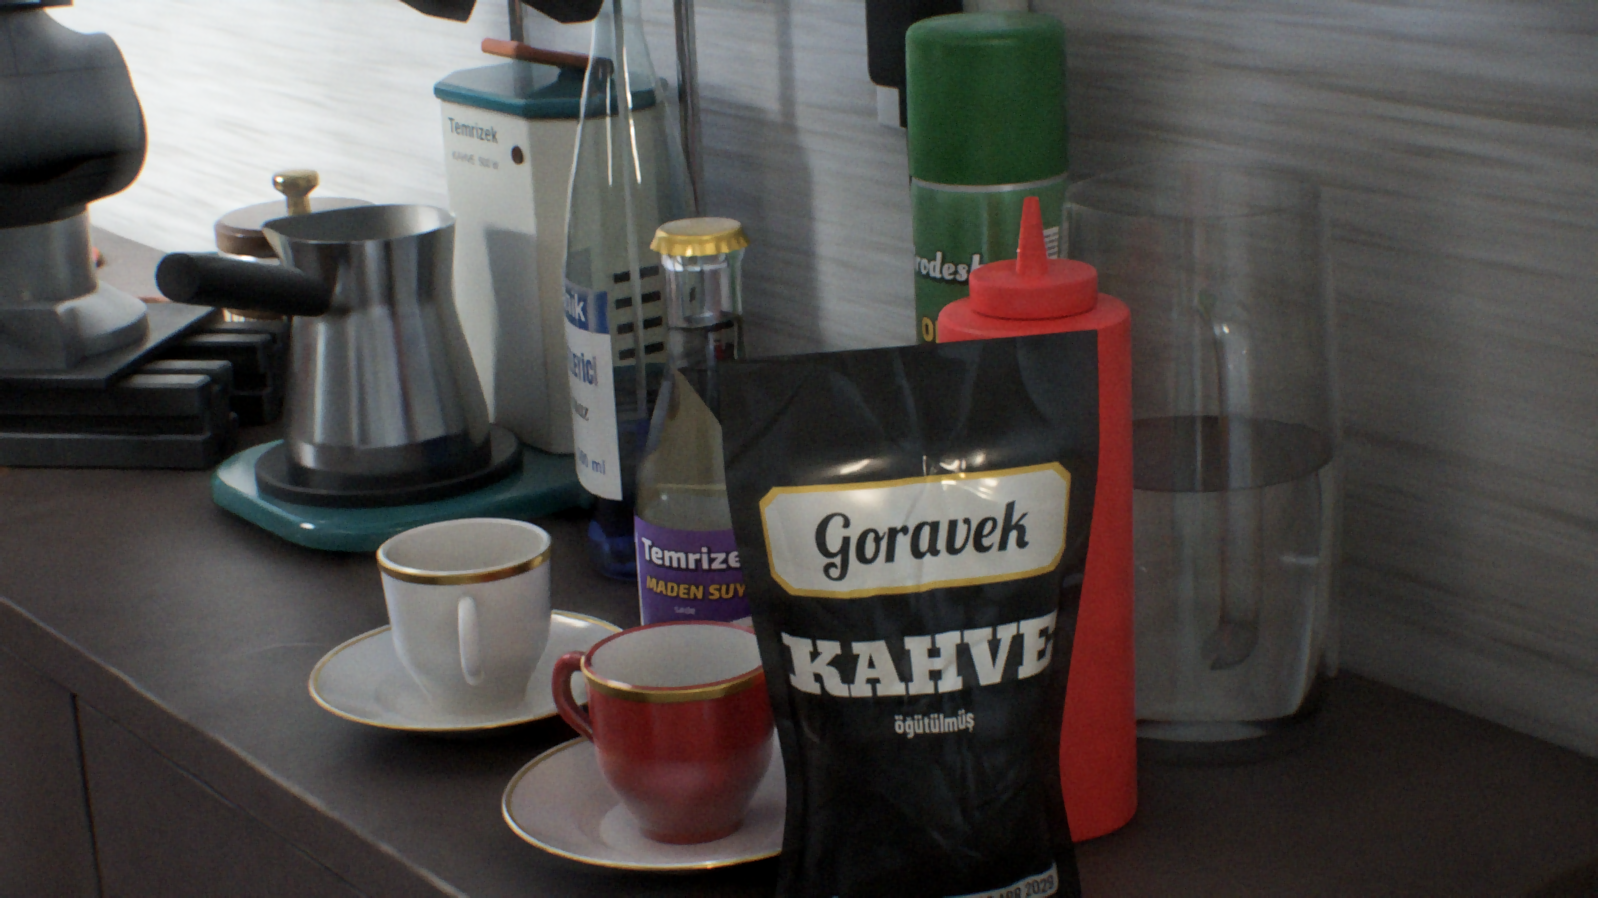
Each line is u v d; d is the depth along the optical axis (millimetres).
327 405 1142
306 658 1019
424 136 1419
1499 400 887
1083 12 1004
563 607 1057
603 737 828
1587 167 840
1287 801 858
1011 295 796
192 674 1009
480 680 928
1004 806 755
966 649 743
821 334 1177
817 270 1170
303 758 929
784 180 1175
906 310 1126
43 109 1257
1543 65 845
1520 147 859
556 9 936
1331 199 926
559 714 955
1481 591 911
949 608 741
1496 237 874
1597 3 824
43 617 1075
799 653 745
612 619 1042
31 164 1265
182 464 1252
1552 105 845
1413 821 840
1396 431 925
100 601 1090
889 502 735
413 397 1142
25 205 1262
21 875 1167
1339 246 928
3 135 1250
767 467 736
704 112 1212
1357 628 960
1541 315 866
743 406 731
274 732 952
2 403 1262
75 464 1263
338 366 1139
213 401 1256
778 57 1159
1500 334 881
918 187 978
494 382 1219
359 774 914
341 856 886
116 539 1163
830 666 741
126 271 1652
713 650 862
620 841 842
